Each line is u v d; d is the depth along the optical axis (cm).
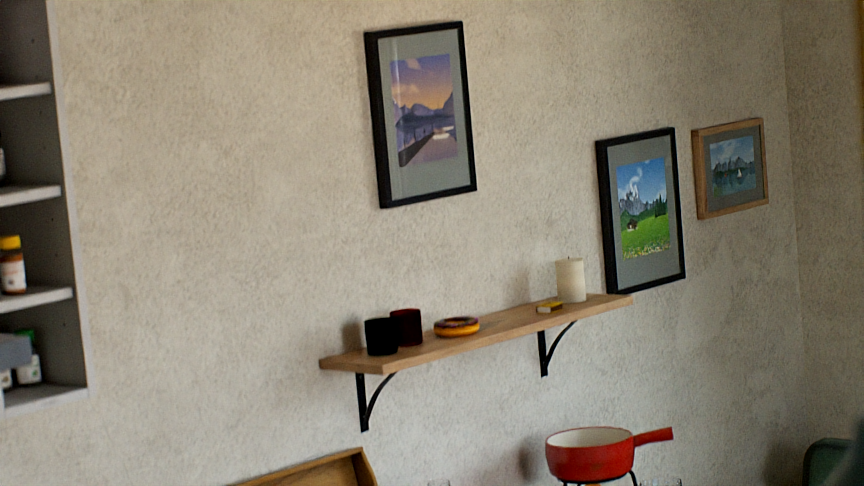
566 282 515.8
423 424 497.0
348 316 478.7
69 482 424.5
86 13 424.1
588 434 523.6
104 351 429.9
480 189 508.6
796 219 603.2
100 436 429.8
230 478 455.0
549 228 527.0
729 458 584.2
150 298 438.1
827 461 565.8
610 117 542.8
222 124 450.6
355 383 480.9
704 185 567.5
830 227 595.6
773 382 598.1
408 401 493.2
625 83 546.7
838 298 597.4
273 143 461.1
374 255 484.0
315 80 469.4
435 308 498.8
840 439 568.8
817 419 608.8
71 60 421.8
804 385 609.4
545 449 512.8
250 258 457.3
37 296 375.4
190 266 445.5
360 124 479.6
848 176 588.8
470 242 506.7
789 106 598.7
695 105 568.3
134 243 434.7
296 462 468.6
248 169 456.2
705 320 574.2
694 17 567.0
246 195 456.0
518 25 516.7
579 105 533.9
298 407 468.6
